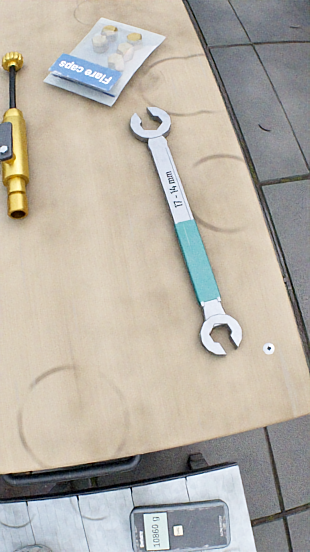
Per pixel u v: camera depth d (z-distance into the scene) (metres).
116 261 0.342
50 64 0.414
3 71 0.413
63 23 0.436
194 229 0.342
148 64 0.411
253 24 1.606
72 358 0.318
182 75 0.405
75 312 0.329
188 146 0.377
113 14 0.439
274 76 1.504
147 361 0.317
